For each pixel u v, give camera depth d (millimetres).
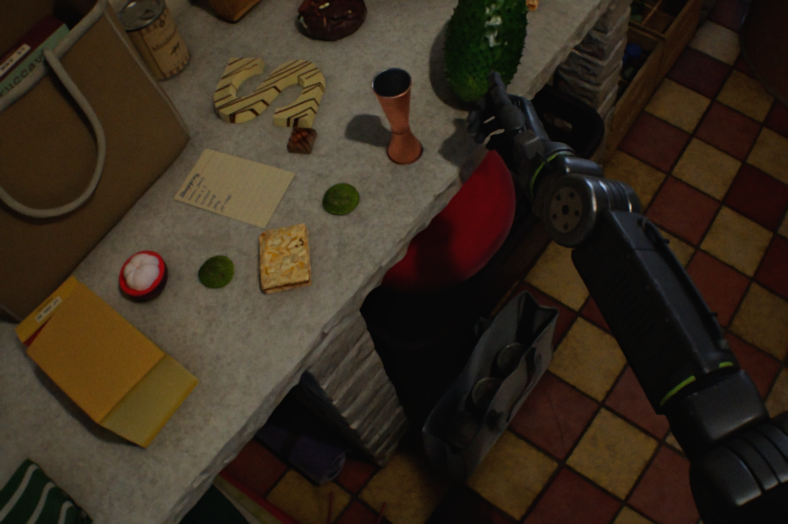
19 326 715
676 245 1586
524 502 1348
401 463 1424
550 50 910
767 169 1653
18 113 649
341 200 825
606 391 1439
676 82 1833
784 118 1725
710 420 450
